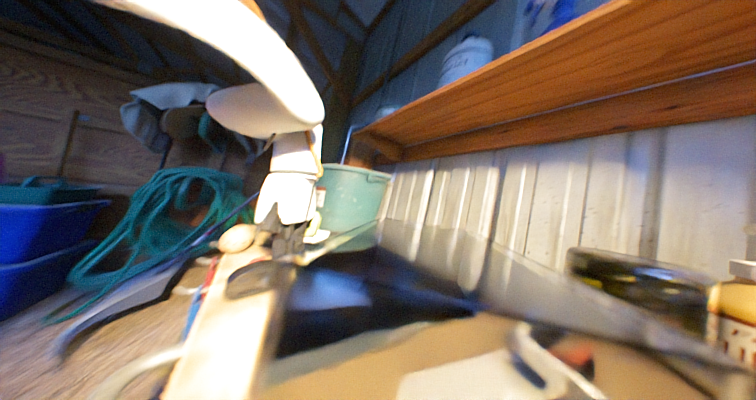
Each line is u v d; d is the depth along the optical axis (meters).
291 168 0.262
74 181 1.182
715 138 0.262
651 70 0.266
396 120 0.537
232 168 1.662
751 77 0.233
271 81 0.159
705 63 0.245
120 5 0.109
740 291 0.169
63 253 0.948
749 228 0.177
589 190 0.348
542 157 0.418
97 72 1.189
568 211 0.367
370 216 0.620
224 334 0.180
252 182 1.762
